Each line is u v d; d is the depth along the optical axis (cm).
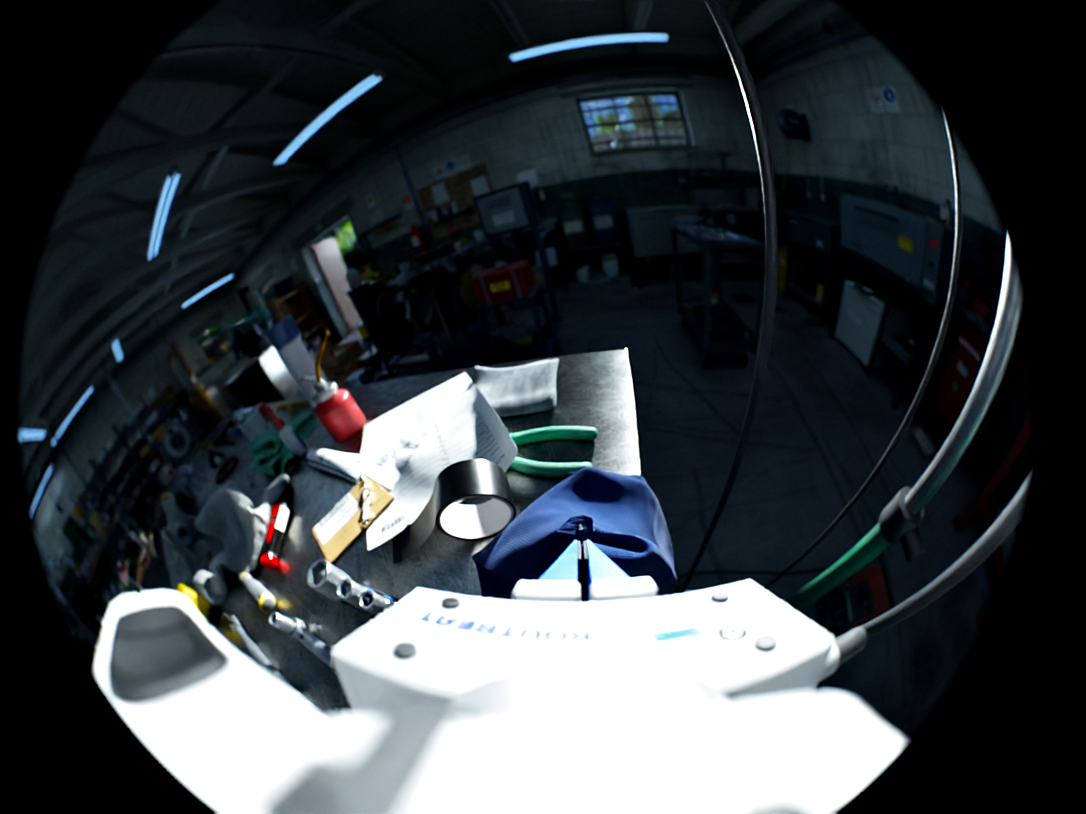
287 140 195.0
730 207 224.6
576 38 111.4
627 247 326.0
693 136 208.2
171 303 310.5
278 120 148.4
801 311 187.0
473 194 314.9
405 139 264.9
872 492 64.2
